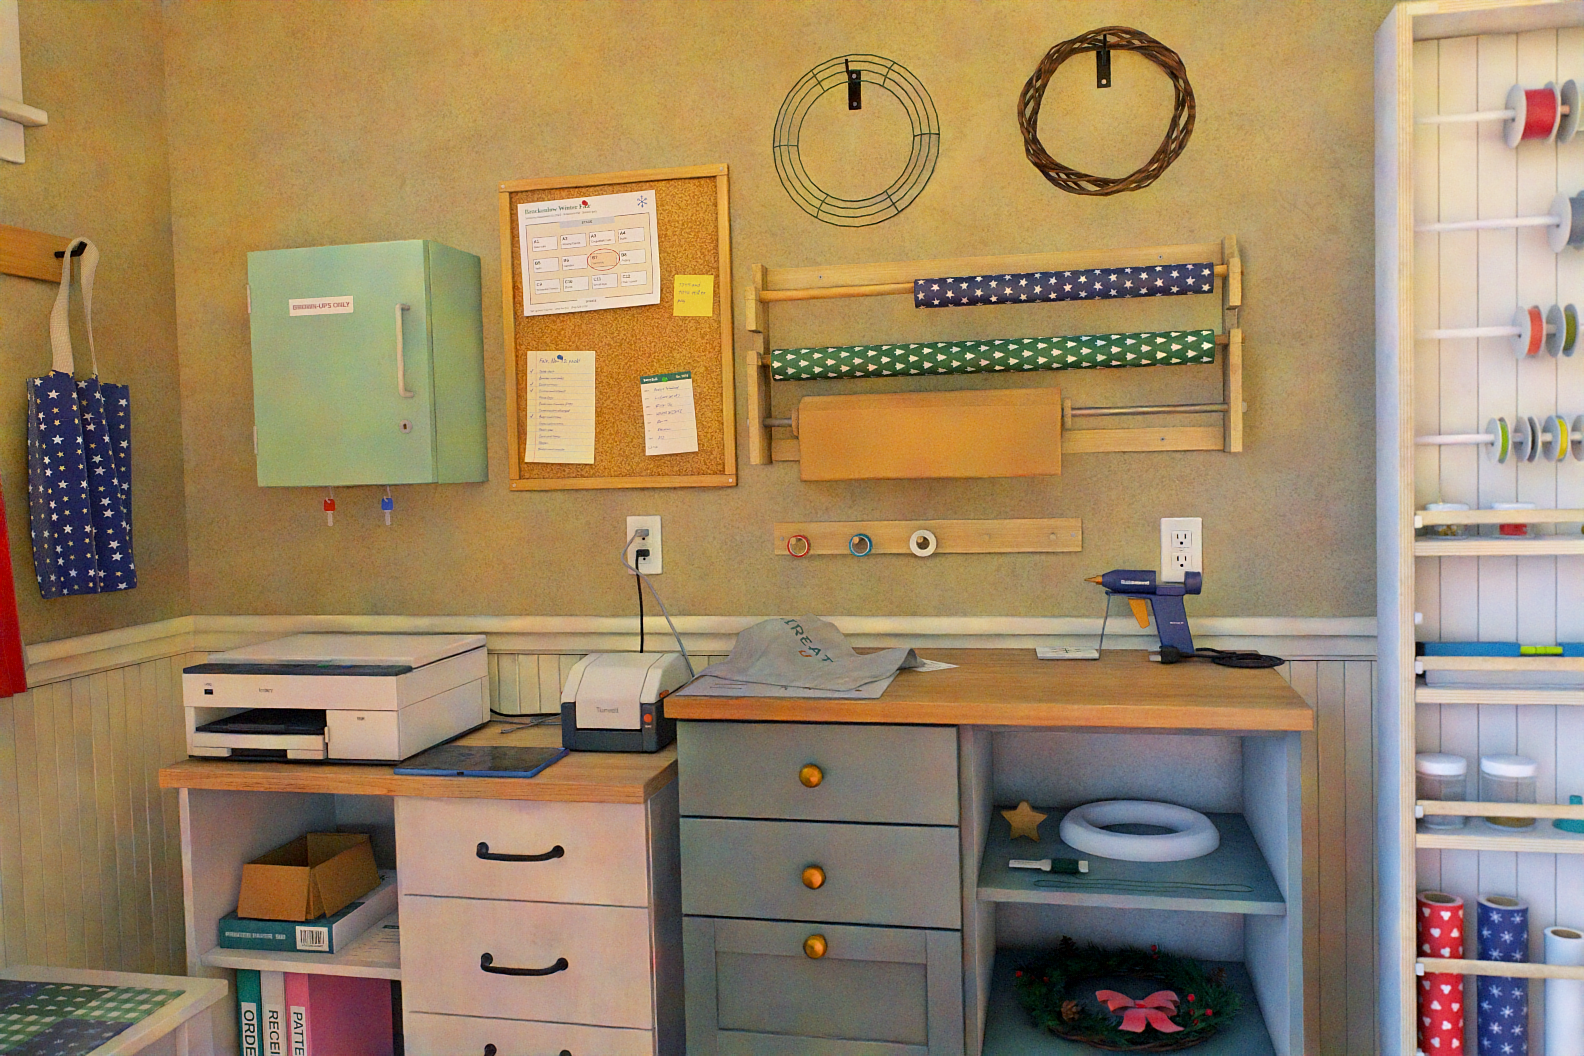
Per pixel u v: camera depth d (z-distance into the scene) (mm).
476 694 2306
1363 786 2141
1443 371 1695
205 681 2109
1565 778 1688
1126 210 2177
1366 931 2152
